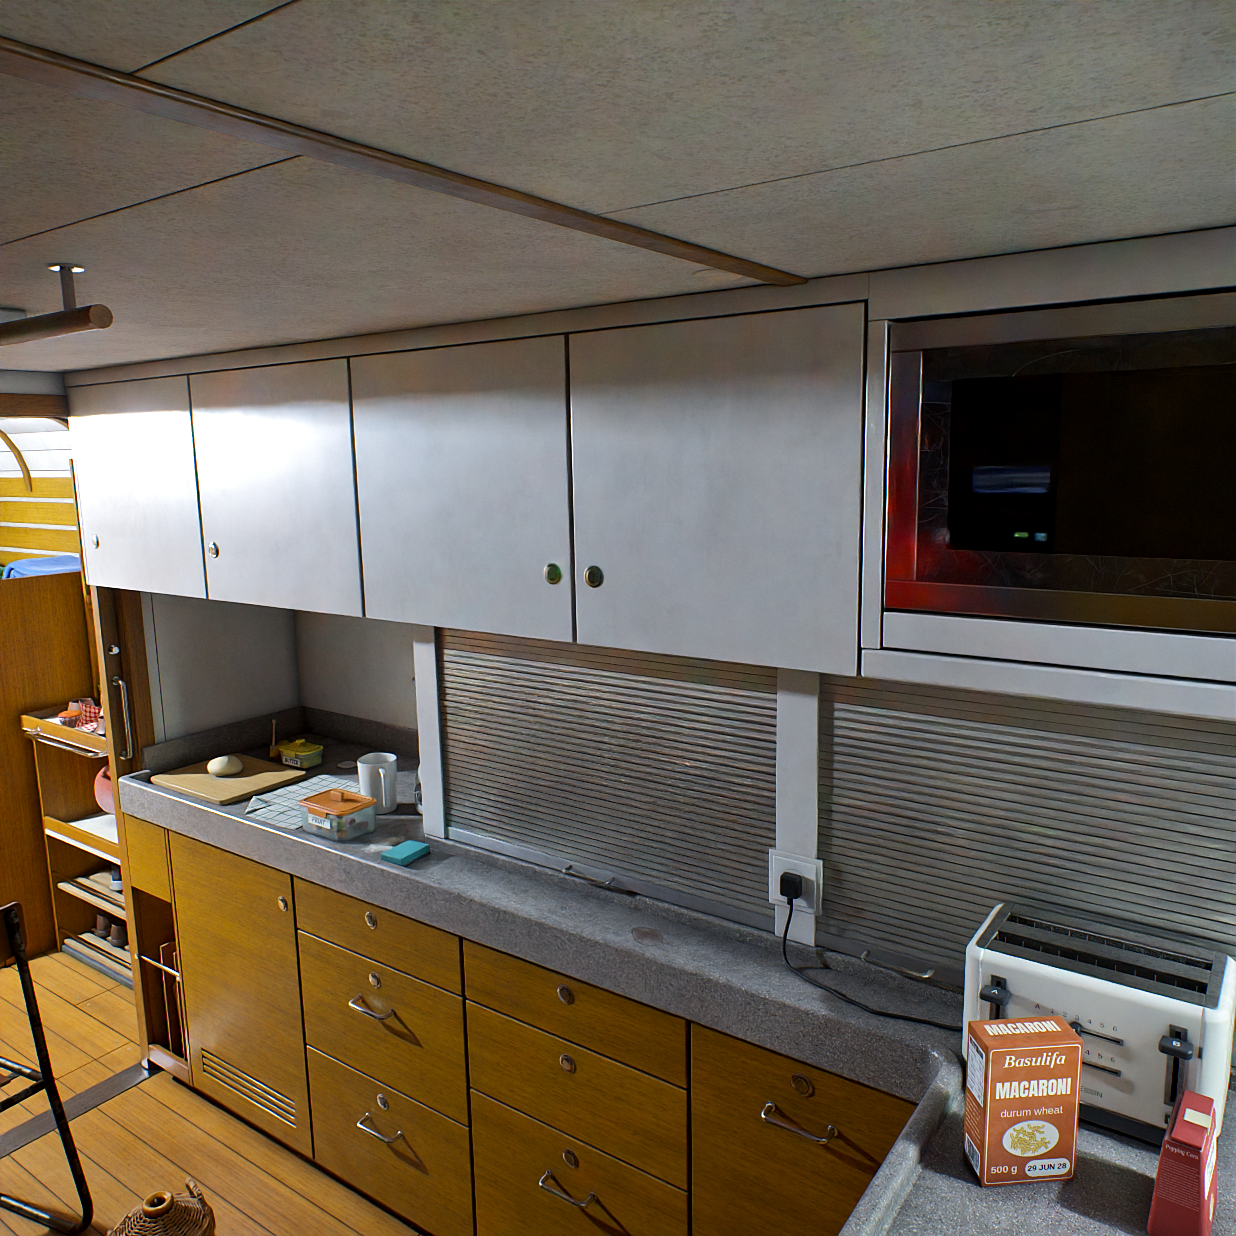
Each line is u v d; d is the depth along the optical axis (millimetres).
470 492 1818
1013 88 660
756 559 1496
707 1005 1685
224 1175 2557
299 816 2531
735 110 691
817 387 1400
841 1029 1540
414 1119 2232
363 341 1924
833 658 1446
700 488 1535
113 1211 2442
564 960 1866
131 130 707
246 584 2265
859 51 592
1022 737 1505
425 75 616
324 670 3203
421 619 1943
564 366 1653
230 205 922
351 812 2347
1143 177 890
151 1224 1990
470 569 1846
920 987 1647
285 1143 2659
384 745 3077
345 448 2000
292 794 2697
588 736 2002
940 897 1617
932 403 1312
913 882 1641
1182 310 1133
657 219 1013
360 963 2264
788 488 1449
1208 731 1361
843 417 1384
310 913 2350
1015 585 1285
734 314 1467
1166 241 1132
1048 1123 1214
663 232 1074
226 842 2492
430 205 937
